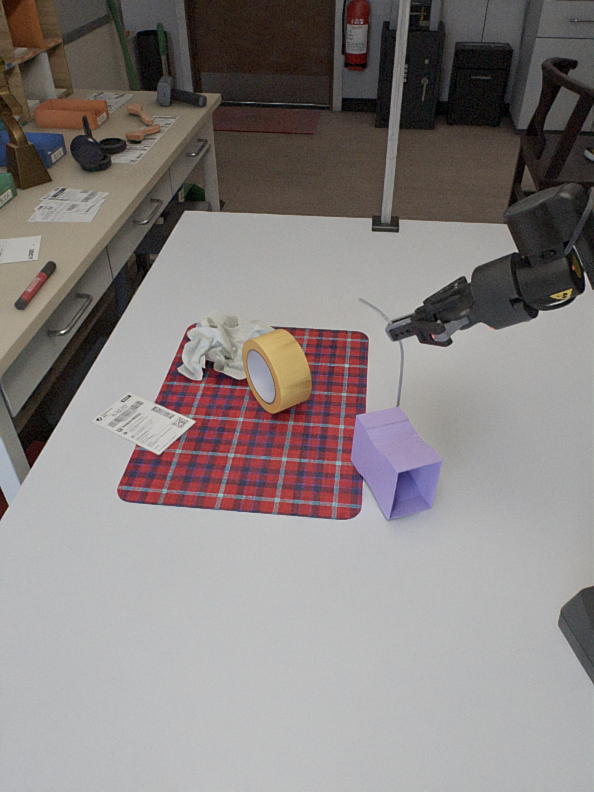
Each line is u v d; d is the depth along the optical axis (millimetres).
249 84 4558
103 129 1774
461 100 4122
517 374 999
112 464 850
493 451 867
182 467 842
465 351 1046
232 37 4381
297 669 632
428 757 569
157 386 977
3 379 1002
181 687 618
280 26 4301
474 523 772
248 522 774
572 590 700
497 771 560
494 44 4014
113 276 1392
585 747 575
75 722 593
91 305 1294
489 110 4139
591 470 839
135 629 665
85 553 739
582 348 1052
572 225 614
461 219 3106
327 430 897
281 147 3913
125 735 584
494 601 690
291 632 662
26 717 597
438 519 777
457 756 570
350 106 4467
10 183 1388
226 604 688
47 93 1922
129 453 866
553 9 3591
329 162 3712
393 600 691
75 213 1340
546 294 656
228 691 615
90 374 1001
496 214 3150
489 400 950
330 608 684
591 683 620
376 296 1181
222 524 772
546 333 1086
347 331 1088
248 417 918
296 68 4452
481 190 3385
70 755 571
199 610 682
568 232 619
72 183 1470
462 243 1347
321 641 655
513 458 857
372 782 554
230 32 4363
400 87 1221
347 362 1020
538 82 3832
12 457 1054
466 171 3597
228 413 925
